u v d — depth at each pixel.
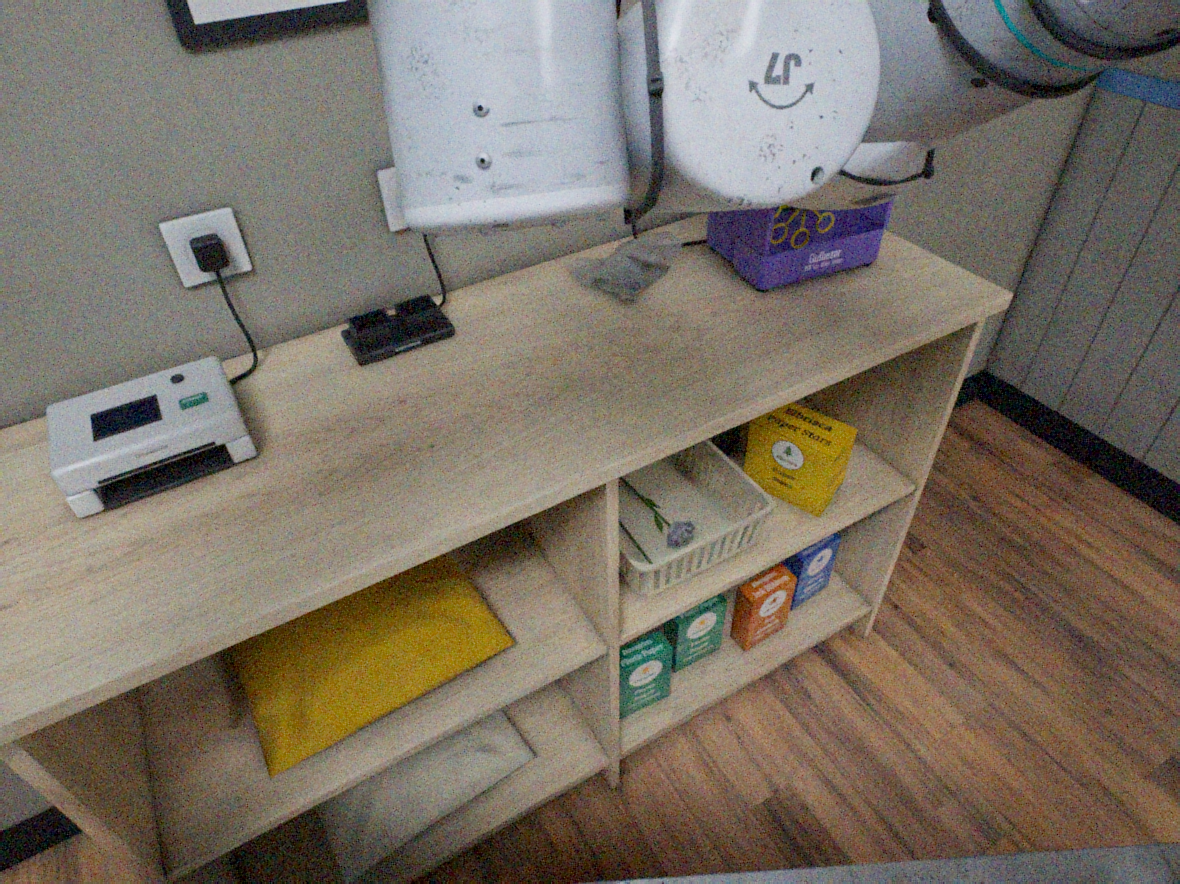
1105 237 1.781
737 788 1.432
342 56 0.905
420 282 1.128
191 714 1.074
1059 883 0.606
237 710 1.076
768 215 1.029
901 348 1.021
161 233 0.907
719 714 1.544
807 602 1.607
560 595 1.203
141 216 0.895
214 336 1.019
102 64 0.796
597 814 1.407
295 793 0.984
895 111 0.416
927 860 0.622
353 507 0.821
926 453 1.307
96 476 0.798
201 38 0.813
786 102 0.290
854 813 1.390
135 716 1.049
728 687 1.468
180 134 0.867
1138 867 0.612
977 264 1.861
